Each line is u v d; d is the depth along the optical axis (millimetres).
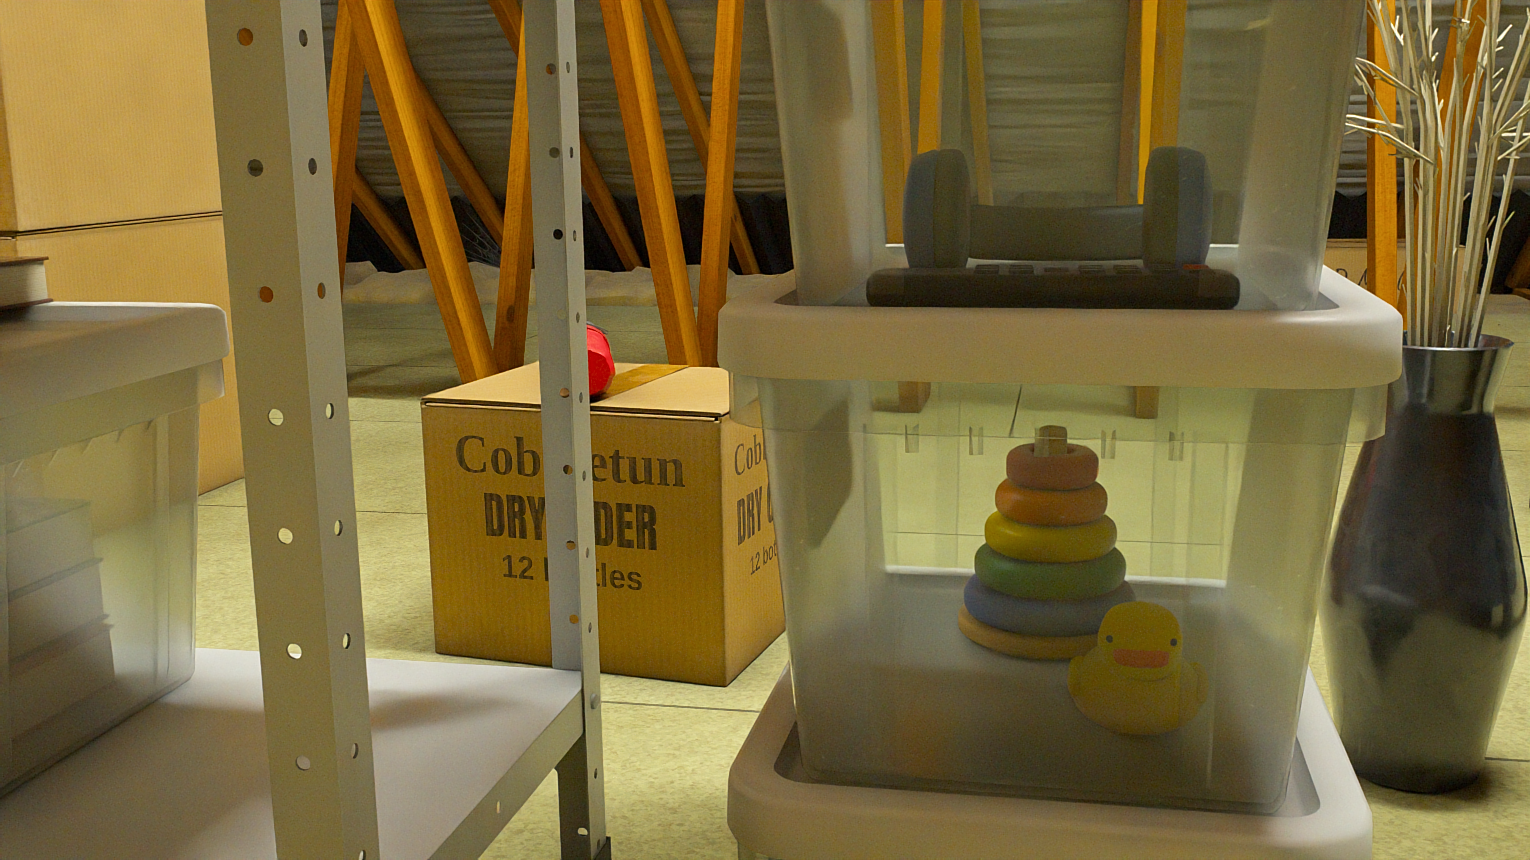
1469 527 1064
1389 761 1115
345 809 650
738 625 1367
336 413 633
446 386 2983
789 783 742
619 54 2272
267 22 583
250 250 603
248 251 604
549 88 923
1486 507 1068
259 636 637
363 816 667
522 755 863
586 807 1014
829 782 763
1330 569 1128
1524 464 2172
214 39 589
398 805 799
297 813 650
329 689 635
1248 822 693
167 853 749
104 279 1888
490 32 4108
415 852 746
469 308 2704
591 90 4308
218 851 750
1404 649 1079
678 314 2577
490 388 1441
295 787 648
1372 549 1091
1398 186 4329
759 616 1419
